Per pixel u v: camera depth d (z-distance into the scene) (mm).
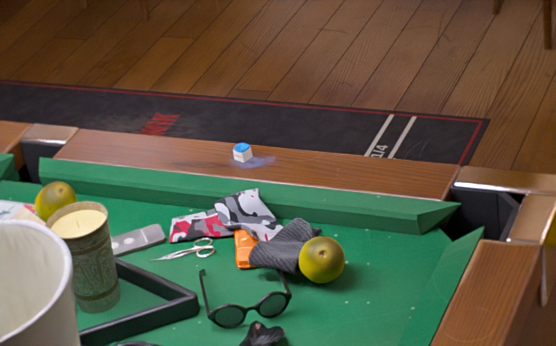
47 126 2365
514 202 1952
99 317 1928
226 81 4171
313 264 1862
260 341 1799
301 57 4234
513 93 3841
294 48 4296
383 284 1894
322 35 4346
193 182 2132
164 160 2204
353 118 3848
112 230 2120
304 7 4551
